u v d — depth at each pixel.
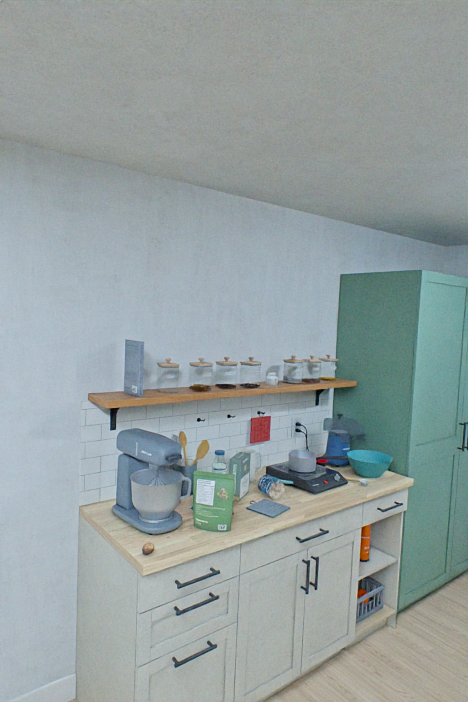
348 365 3.075
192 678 1.866
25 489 1.991
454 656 2.577
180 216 2.345
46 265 1.971
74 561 2.149
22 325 1.932
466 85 1.284
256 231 2.653
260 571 2.040
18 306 1.917
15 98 1.482
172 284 2.348
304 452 2.693
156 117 1.580
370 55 1.159
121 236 2.164
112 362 2.186
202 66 1.244
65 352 2.049
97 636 1.982
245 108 1.483
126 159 2.027
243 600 1.991
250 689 2.071
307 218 2.893
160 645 1.750
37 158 1.916
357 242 3.205
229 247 2.546
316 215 2.939
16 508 1.975
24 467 1.981
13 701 2.017
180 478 2.018
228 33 1.094
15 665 2.024
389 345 2.836
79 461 2.126
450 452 3.040
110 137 1.779
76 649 2.179
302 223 2.870
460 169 1.972
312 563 2.250
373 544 2.892
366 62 1.191
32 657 2.066
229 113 1.525
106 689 1.913
